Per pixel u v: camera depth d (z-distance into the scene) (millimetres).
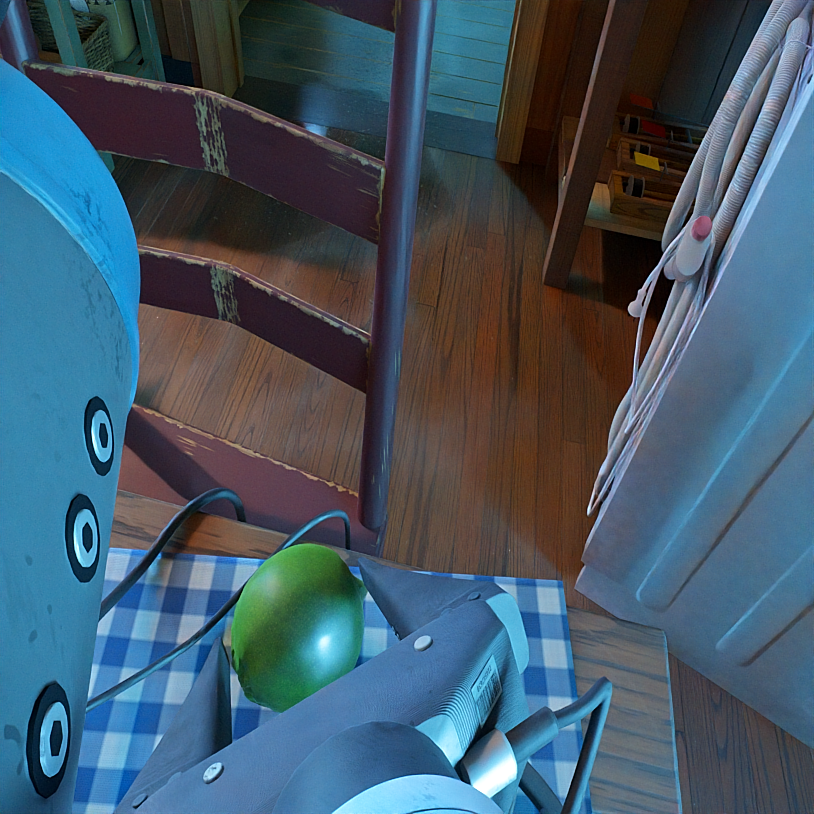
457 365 1486
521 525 1258
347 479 1293
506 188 1899
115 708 304
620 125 1740
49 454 66
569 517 1275
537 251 1741
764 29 811
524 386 1463
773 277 667
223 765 164
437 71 2279
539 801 277
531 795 279
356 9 435
